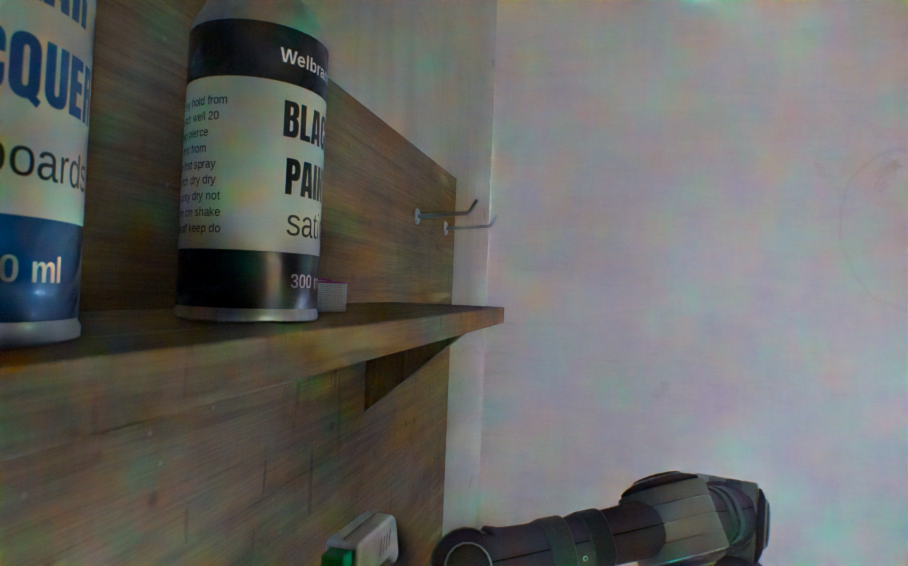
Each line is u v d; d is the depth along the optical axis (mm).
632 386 1366
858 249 1254
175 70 360
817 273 1273
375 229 688
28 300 145
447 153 1057
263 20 267
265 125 267
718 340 1321
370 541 420
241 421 442
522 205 1440
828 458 1259
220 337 193
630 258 1374
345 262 611
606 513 374
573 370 1401
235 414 434
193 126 271
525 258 1436
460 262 1181
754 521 473
